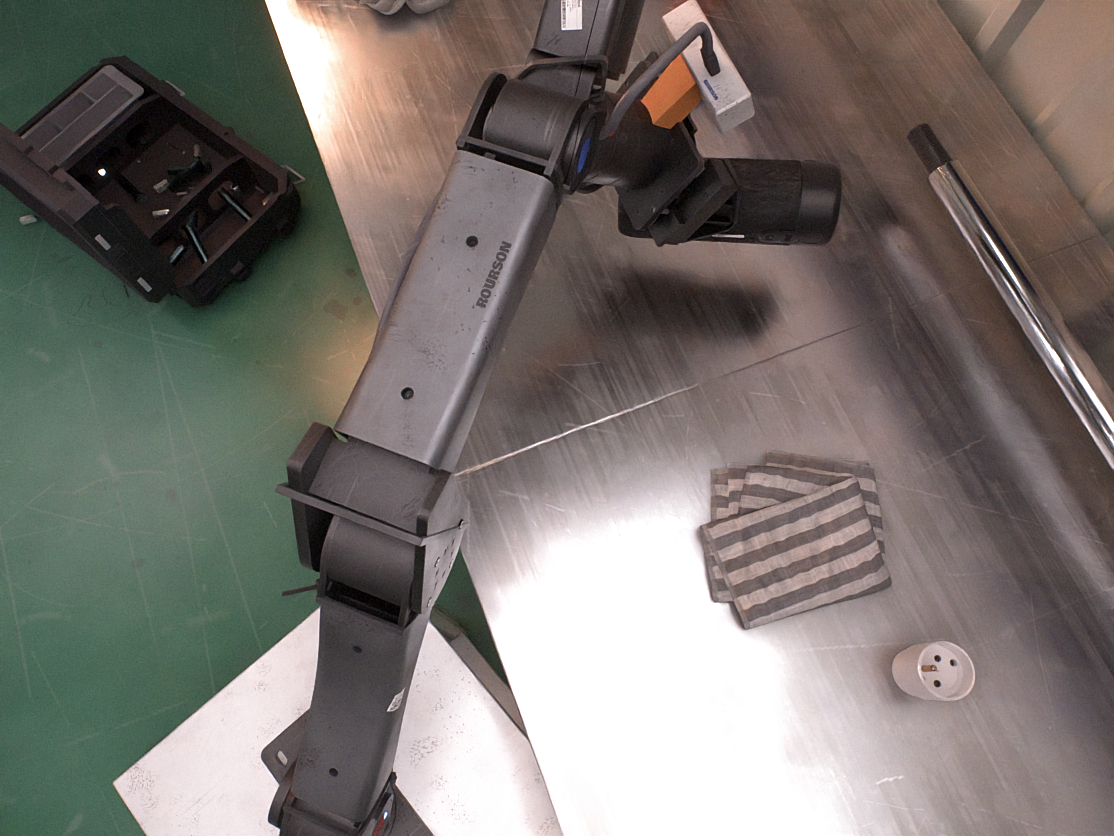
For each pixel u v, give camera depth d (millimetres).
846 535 674
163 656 1446
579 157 453
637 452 720
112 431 1584
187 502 1538
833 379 744
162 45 1898
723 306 768
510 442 723
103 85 1736
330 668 515
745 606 663
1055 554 692
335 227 1738
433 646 752
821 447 723
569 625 671
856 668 661
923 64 864
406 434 405
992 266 722
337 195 807
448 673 744
